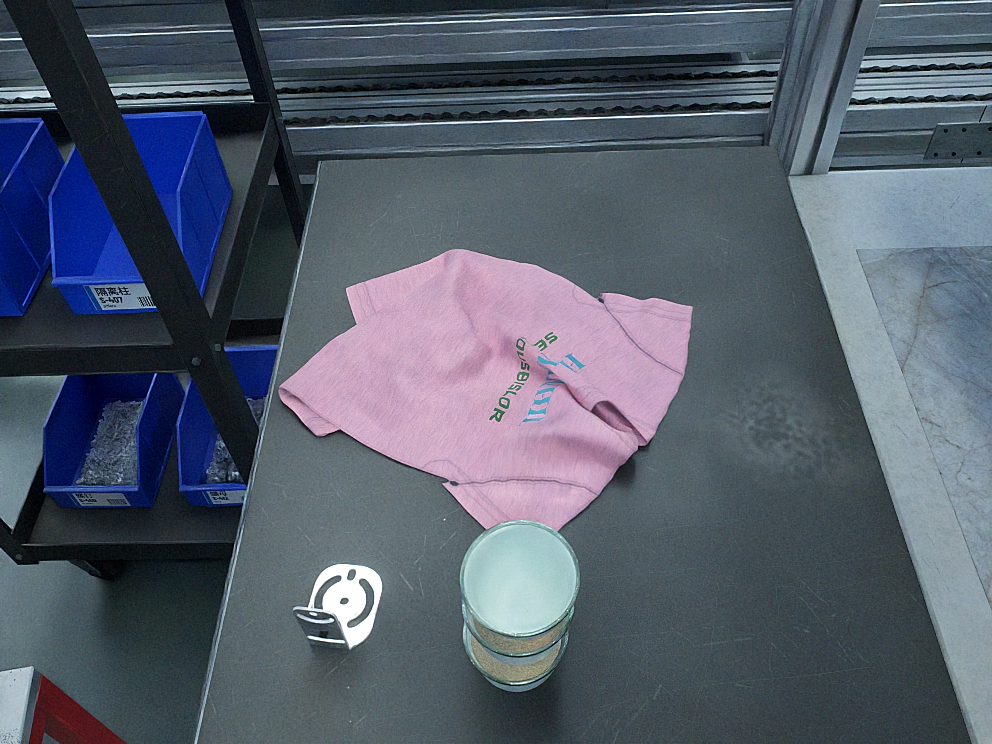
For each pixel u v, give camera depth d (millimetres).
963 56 1784
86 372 984
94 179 768
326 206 858
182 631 1377
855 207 822
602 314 743
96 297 1013
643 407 680
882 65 1777
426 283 748
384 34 1547
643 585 588
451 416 671
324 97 1792
